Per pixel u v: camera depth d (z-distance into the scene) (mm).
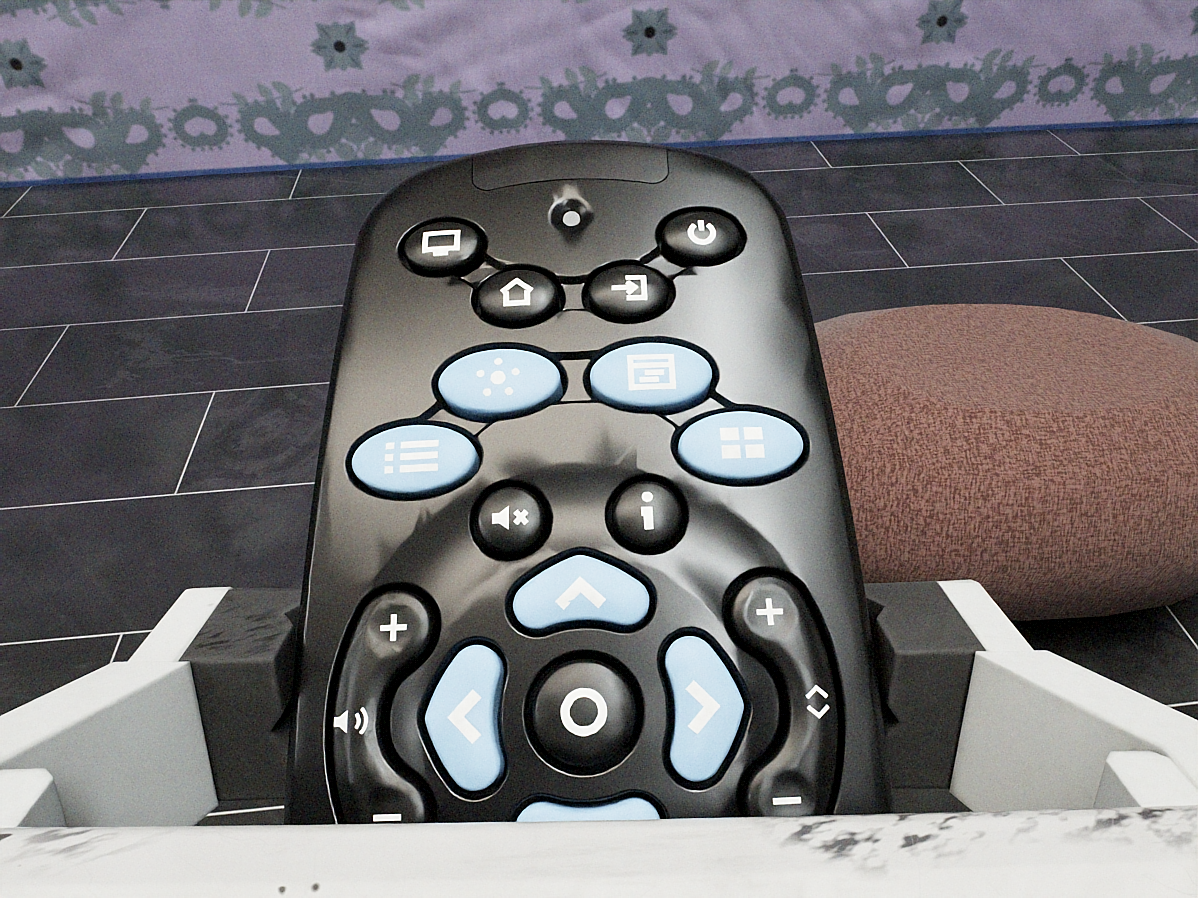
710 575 96
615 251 109
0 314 549
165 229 637
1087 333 345
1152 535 294
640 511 97
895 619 98
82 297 564
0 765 74
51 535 400
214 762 94
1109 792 74
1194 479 293
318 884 53
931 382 315
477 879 53
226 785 95
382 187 688
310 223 641
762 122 739
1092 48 731
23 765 75
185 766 91
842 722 92
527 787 89
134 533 400
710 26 687
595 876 54
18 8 623
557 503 99
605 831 58
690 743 89
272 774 95
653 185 113
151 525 404
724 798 88
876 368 323
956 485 291
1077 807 85
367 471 100
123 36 643
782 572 97
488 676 92
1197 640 348
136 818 86
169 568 384
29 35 635
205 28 646
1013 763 90
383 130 707
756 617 94
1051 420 297
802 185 683
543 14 667
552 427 101
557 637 93
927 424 301
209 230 635
